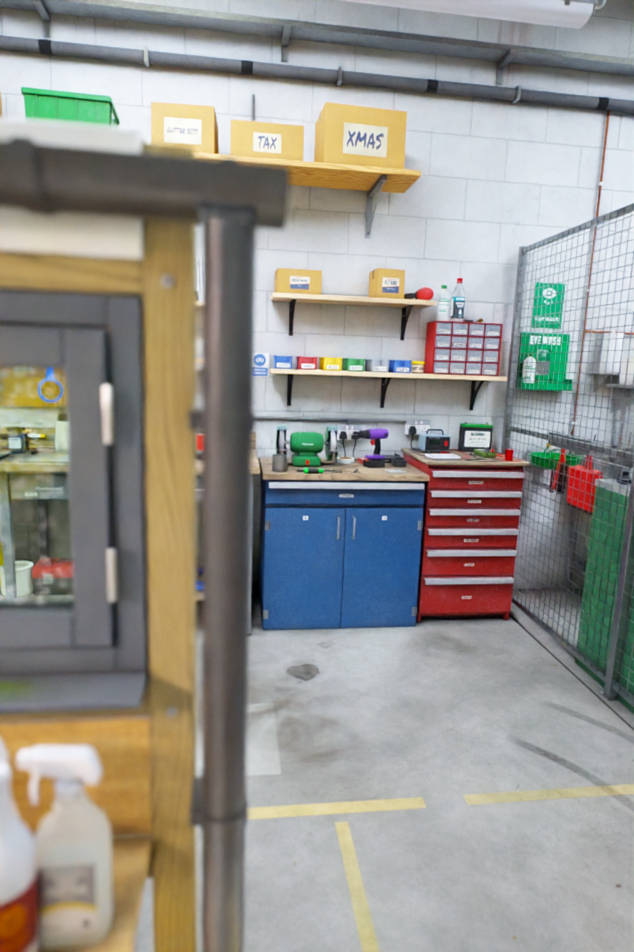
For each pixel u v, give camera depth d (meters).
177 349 0.869
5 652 0.912
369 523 3.196
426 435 3.528
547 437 3.203
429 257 3.520
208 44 3.172
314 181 3.234
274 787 2.031
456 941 1.506
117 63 3.133
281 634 3.189
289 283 3.245
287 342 3.502
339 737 2.318
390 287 3.330
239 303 0.769
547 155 3.503
